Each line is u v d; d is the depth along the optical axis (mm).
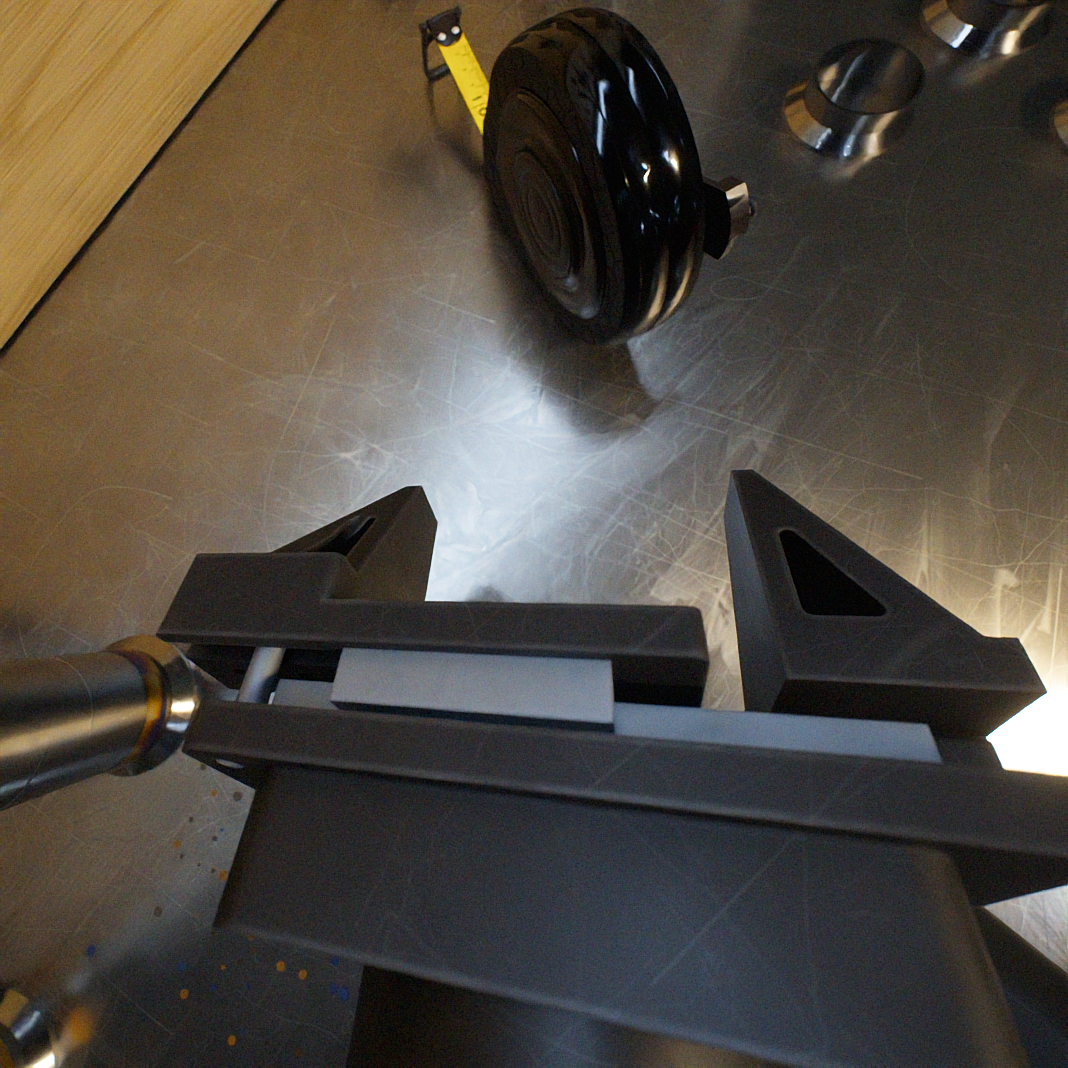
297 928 65
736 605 121
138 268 346
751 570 106
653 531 260
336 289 321
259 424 305
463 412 289
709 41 330
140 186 365
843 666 86
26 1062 230
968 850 54
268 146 358
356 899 65
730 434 266
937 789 55
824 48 317
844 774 58
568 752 66
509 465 278
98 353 333
